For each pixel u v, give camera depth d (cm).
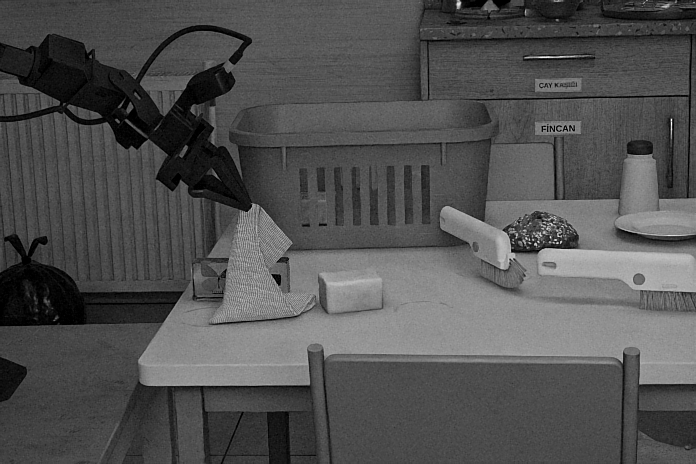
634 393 140.7
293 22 403.9
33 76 167.0
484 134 203.5
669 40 351.9
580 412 142.4
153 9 406.0
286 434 241.3
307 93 408.3
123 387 168.4
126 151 403.4
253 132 226.0
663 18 351.7
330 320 175.8
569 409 142.4
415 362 142.0
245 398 166.2
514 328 170.5
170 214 406.0
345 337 169.2
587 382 140.8
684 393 162.1
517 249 203.6
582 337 166.5
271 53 406.4
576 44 353.8
